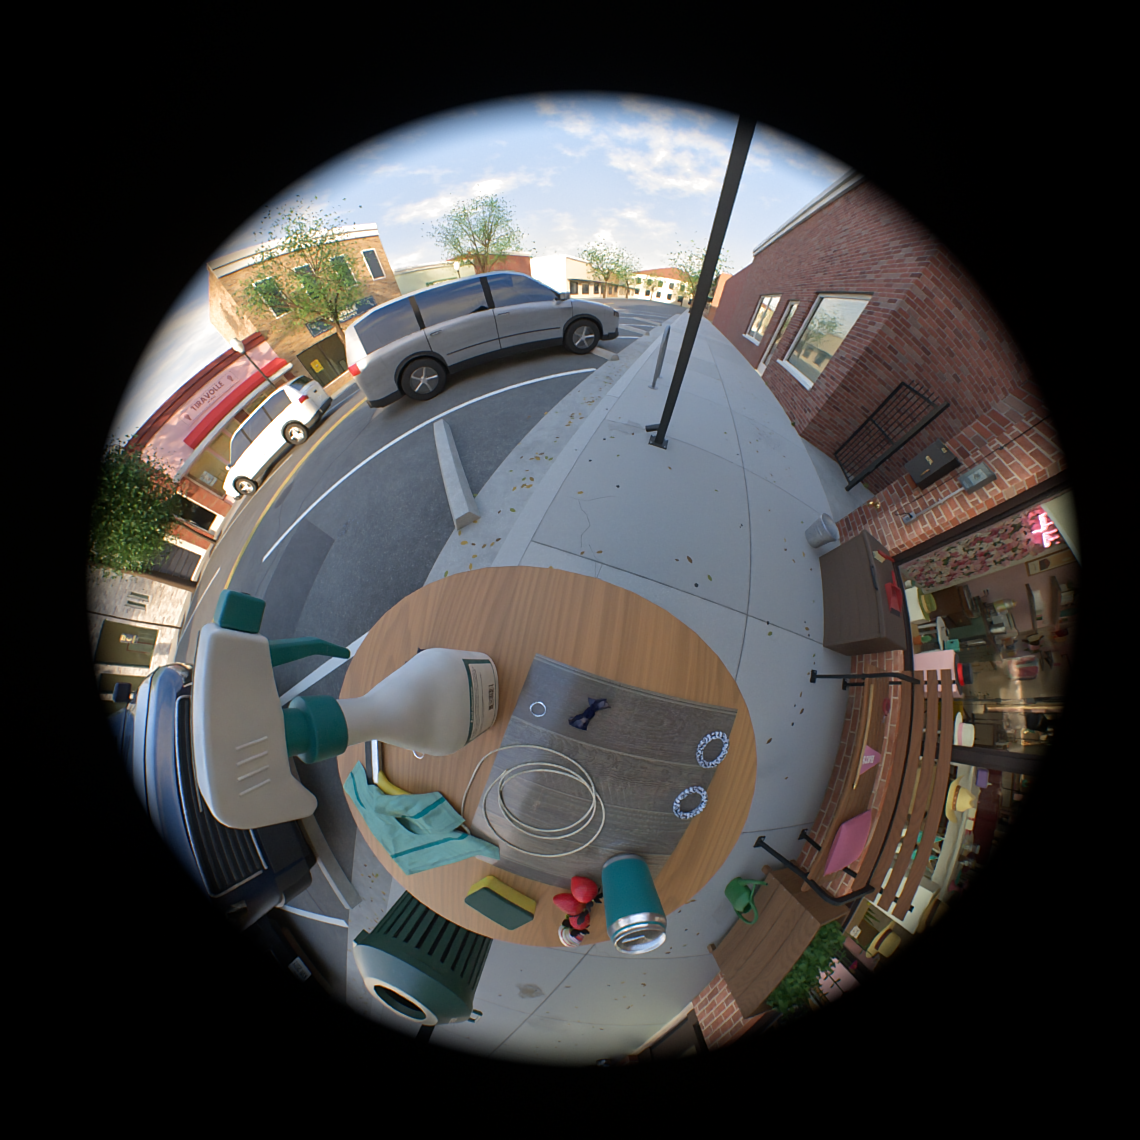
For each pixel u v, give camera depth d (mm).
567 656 270
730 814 175
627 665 267
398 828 147
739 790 191
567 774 212
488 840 164
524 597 295
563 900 110
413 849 135
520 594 297
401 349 1377
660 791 201
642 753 224
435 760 209
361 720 68
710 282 430
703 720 236
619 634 280
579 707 247
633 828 179
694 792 191
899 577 772
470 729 164
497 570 308
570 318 2033
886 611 644
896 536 770
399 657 259
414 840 143
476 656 224
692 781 204
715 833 164
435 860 133
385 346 1229
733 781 198
